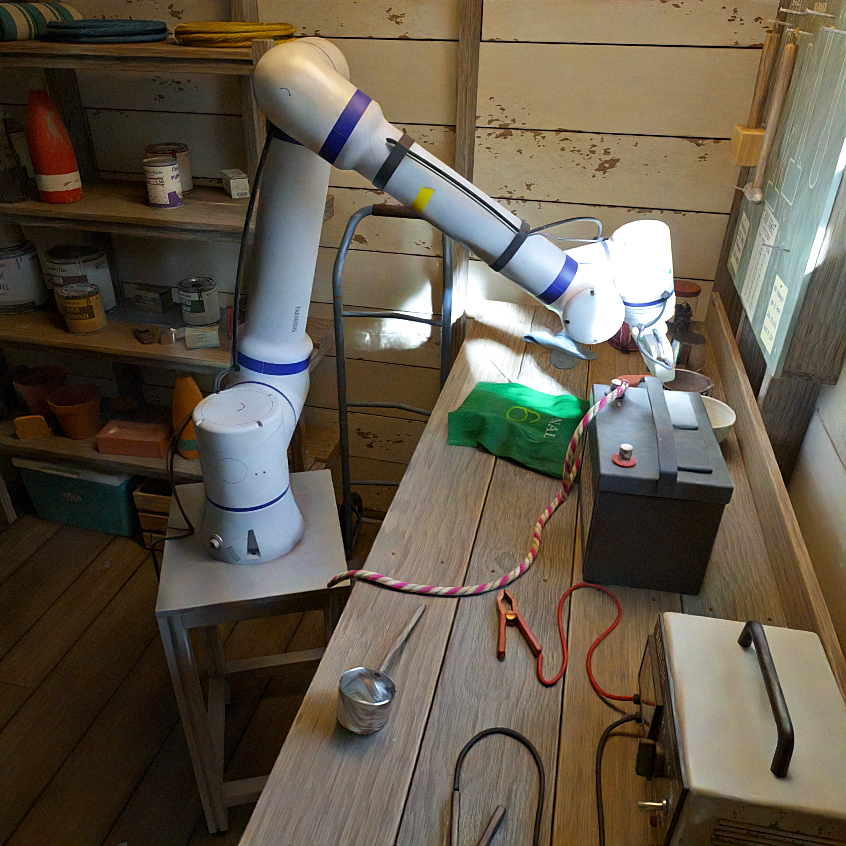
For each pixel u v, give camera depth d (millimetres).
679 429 1042
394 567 1073
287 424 1339
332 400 2465
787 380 1287
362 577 1044
